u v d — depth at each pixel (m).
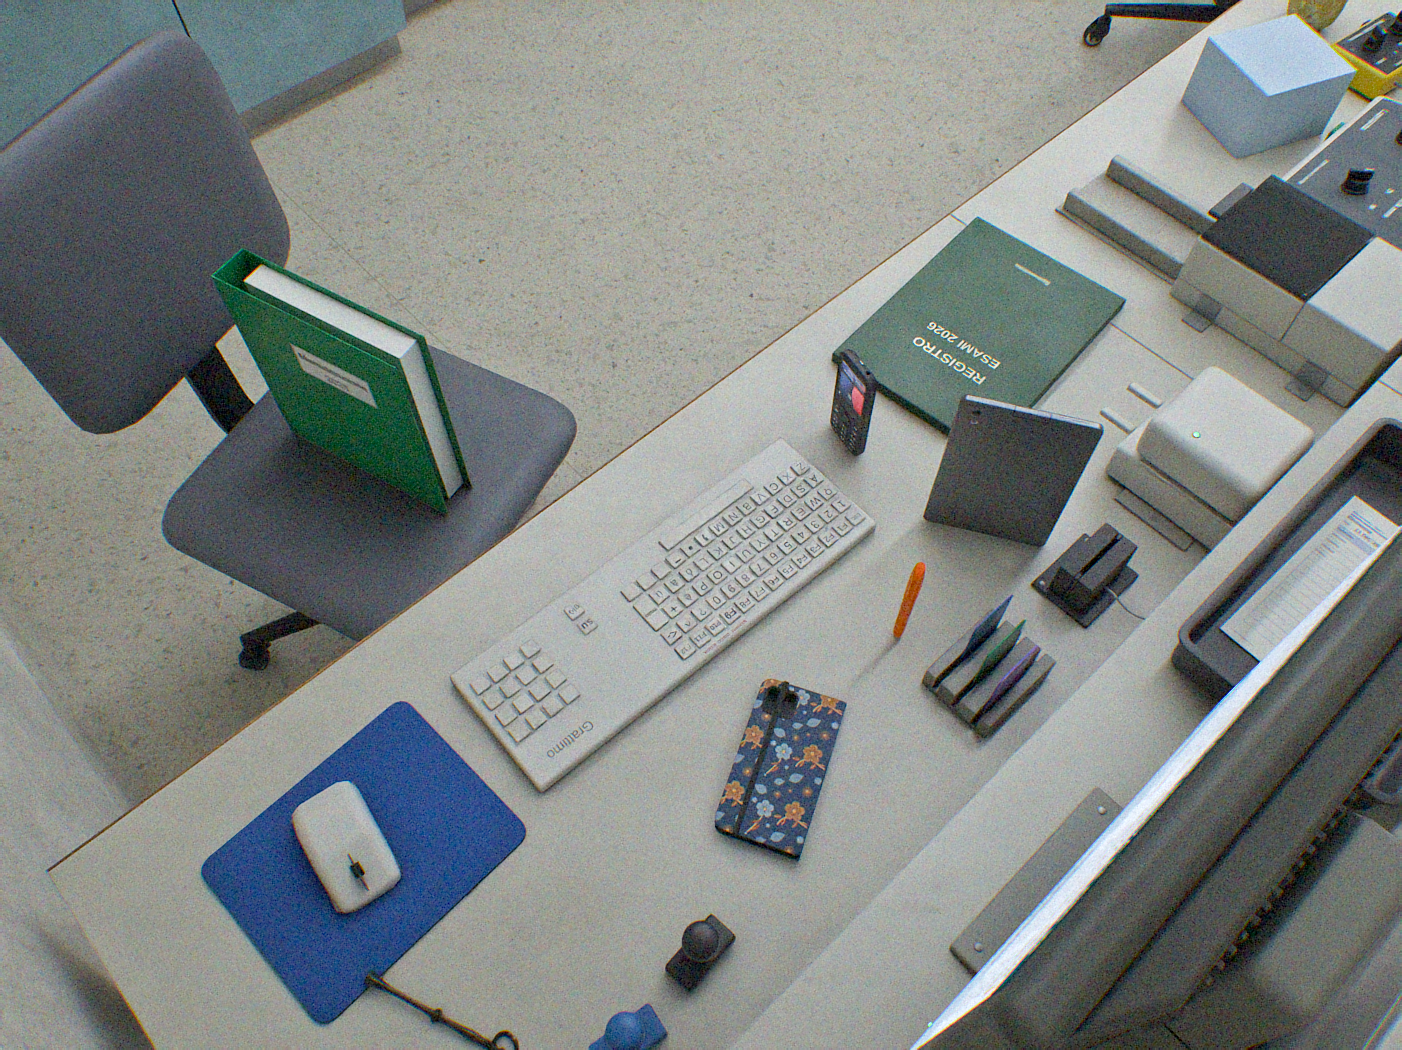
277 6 2.422
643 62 2.789
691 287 2.390
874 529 1.174
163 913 0.971
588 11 2.898
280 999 0.935
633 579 1.130
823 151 2.619
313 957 0.949
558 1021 0.928
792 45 2.828
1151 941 0.490
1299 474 1.051
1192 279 1.320
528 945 0.959
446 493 1.519
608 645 1.091
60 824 1.326
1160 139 1.509
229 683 1.904
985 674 1.070
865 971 0.817
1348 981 0.833
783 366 1.298
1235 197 1.304
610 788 1.032
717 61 2.793
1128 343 1.319
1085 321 1.315
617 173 2.576
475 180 2.561
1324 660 0.534
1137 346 1.316
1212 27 1.639
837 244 2.460
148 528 2.066
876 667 1.098
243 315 1.367
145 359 1.412
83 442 2.168
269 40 2.460
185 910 0.973
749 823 0.999
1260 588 0.981
